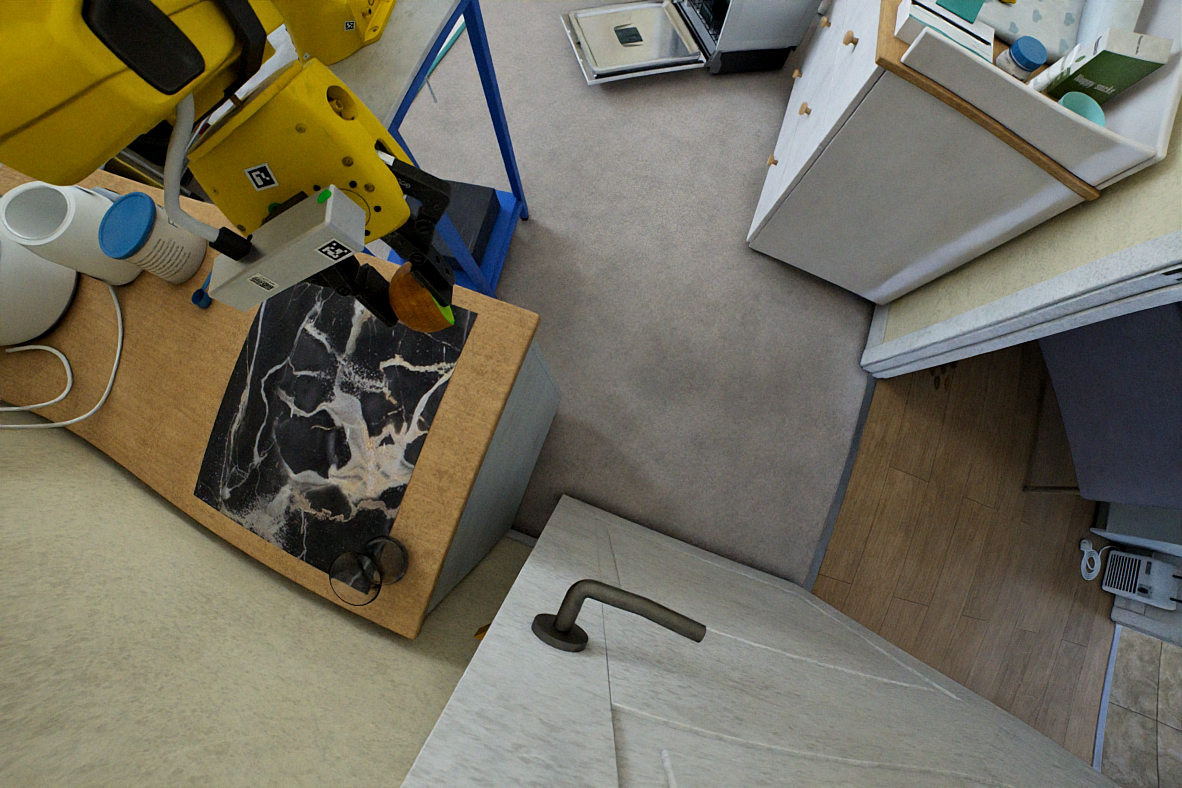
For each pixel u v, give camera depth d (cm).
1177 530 115.1
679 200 151.2
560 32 158.8
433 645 55.5
